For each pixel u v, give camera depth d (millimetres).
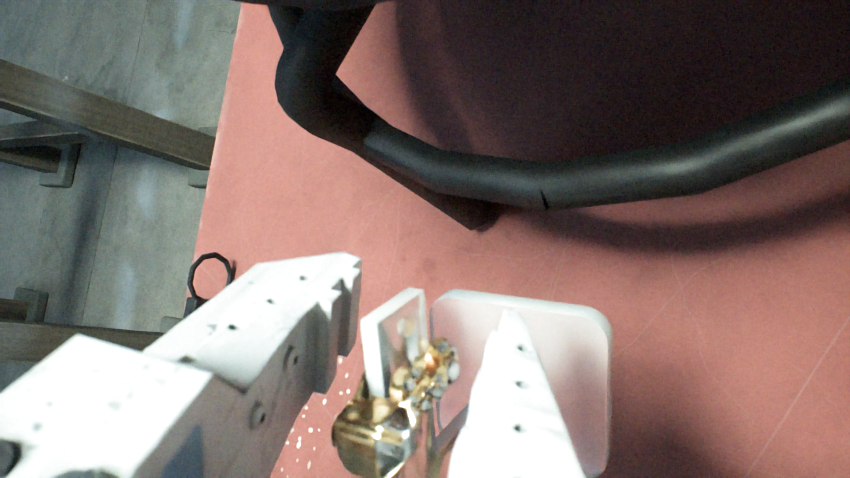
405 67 312
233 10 1684
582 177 157
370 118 198
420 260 287
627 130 245
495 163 172
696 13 238
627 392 228
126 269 1742
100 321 1767
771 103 219
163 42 1842
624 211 240
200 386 72
